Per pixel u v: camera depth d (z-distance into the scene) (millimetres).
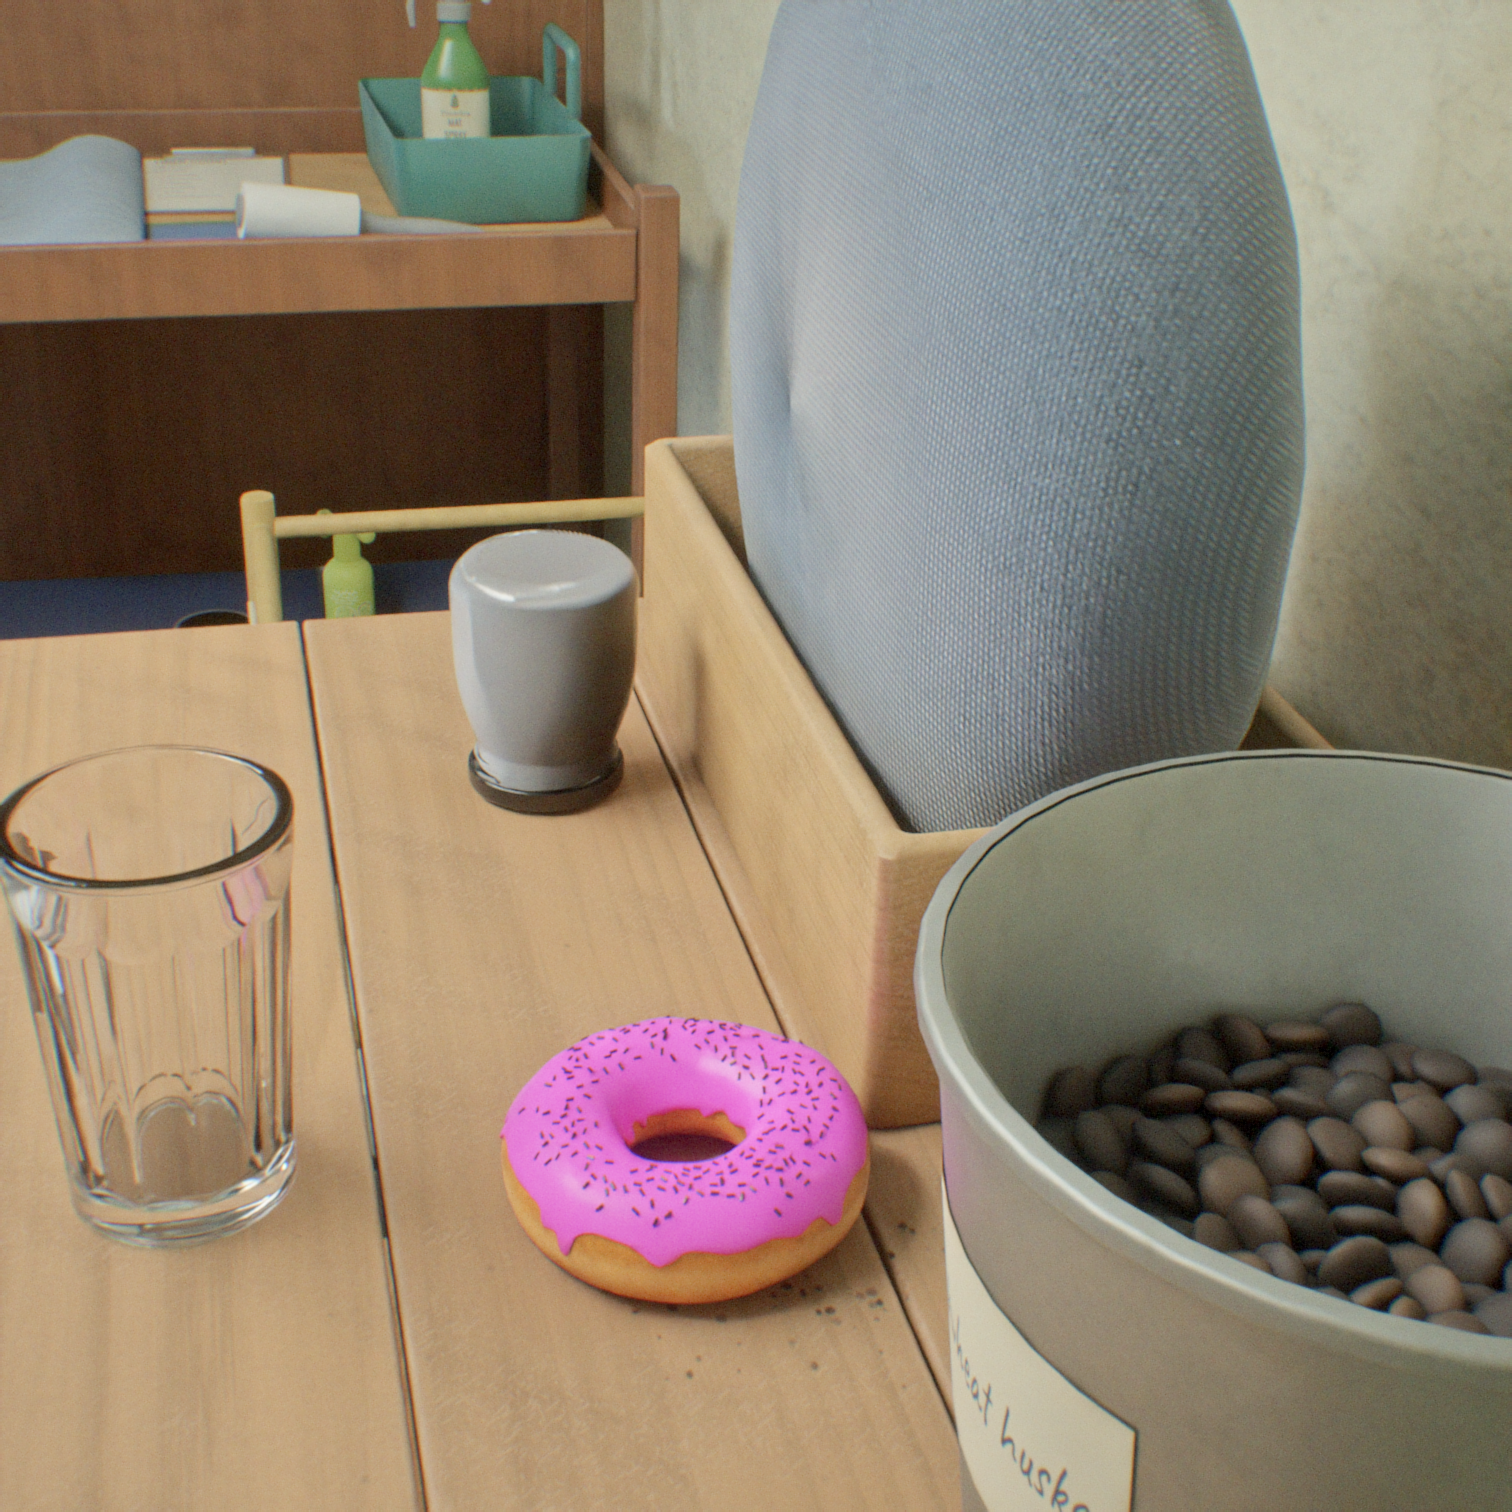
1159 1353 385
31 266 1798
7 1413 546
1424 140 826
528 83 2316
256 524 1814
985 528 604
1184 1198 481
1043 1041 511
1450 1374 349
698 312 2100
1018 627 608
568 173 2077
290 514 2627
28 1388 554
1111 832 516
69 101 2353
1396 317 856
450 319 2566
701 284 2077
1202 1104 516
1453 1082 520
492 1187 631
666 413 1984
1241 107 594
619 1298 592
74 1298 584
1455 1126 509
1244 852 534
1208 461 583
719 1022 651
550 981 727
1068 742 621
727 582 786
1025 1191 401
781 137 741
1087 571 591
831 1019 685
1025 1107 506
